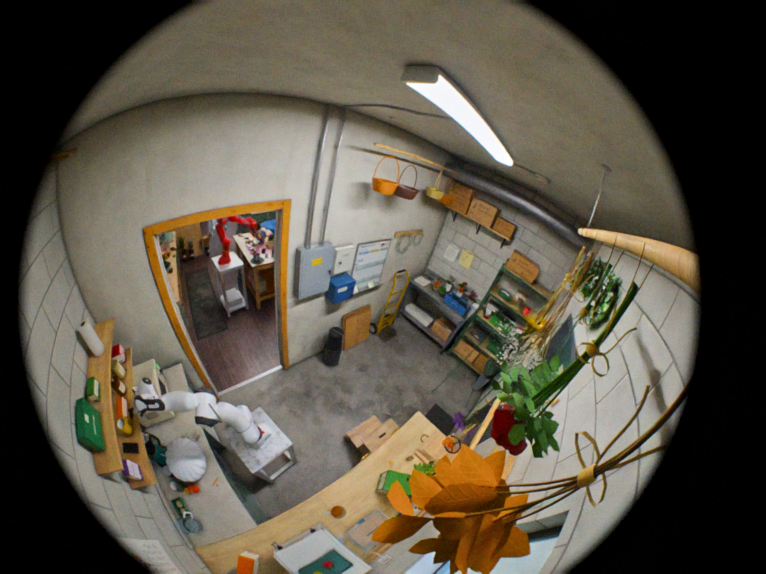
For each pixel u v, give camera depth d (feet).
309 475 5.830
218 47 0.666
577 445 0.281
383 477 3.773
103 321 2.514
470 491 0.488
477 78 1.067
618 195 1.146
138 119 1.335
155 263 3.308
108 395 1.628
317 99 3.408
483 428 2.924
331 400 8.463
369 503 3.471
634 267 1.501
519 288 9.028
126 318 3.180
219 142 2.965
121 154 1.501
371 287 9.495
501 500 0.429
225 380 7.829
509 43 0.361
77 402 0.830
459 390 9.937
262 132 3.428
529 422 0.719
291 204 5.101
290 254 6.037
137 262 2.961
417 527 0.485
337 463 6.410
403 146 6.155
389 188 5.398
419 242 10.654
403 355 11.206
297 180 4.780
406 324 13.197
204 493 2.595
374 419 7.347
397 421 8.209
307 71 1.758
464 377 10.668
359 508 3.342
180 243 12.120
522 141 2.175
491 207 8.133
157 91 1.020
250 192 4.172
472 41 0.535
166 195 2.812
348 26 0.684
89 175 1.066
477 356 11.468
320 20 0.586
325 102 3.659
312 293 7.158
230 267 9.147
